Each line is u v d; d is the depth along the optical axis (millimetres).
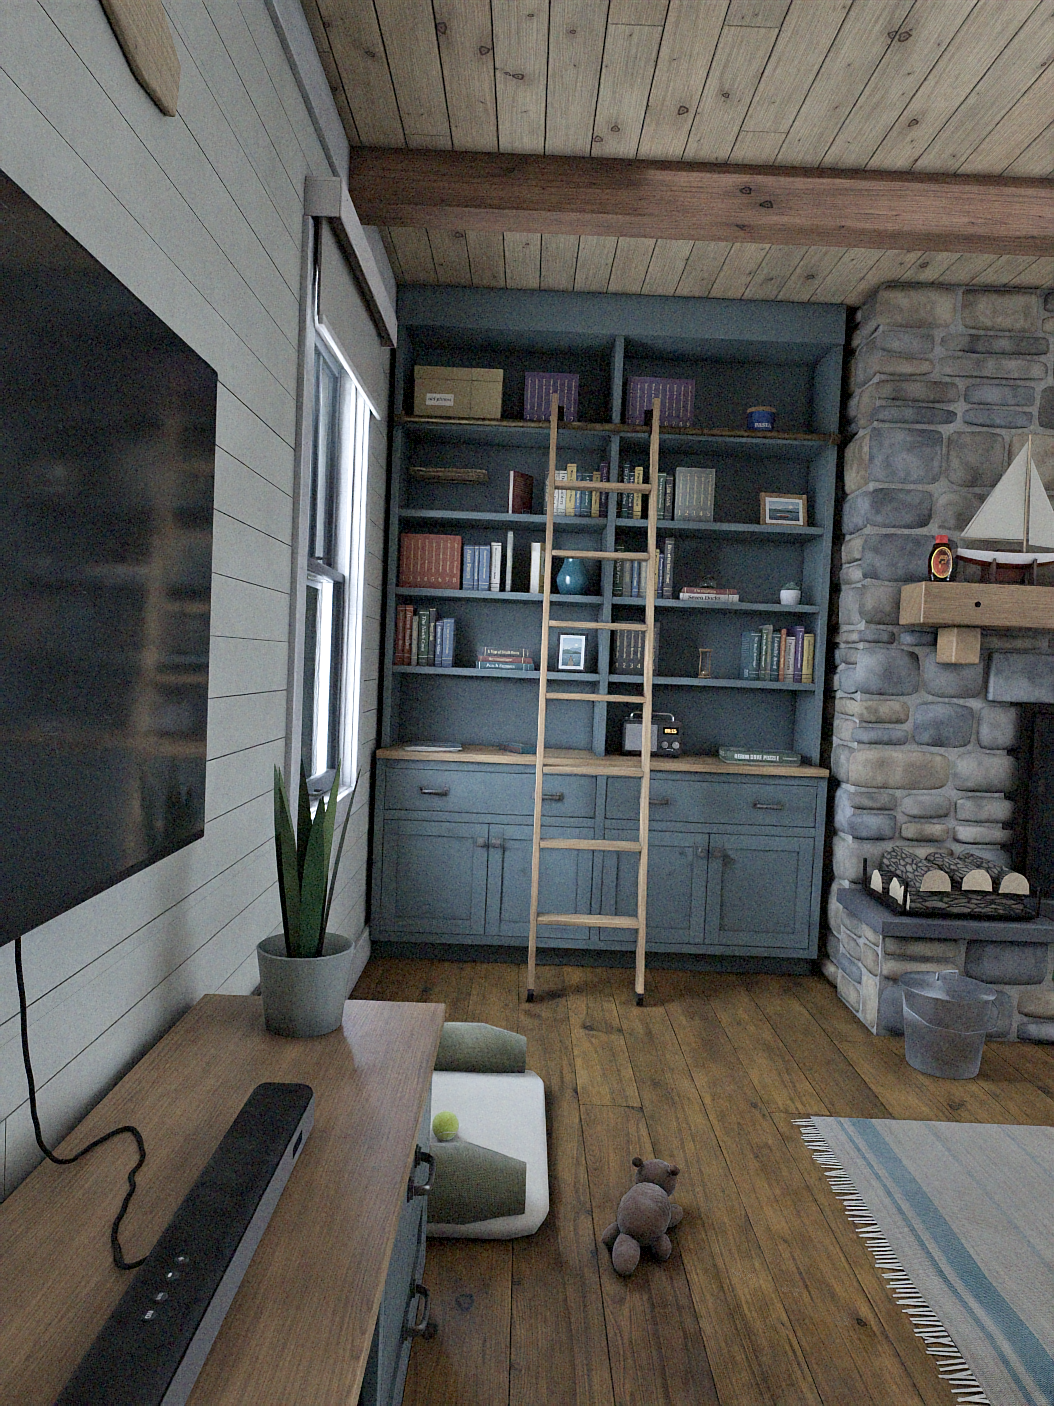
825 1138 2569
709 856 3886
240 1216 1013
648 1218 2036
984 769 3713
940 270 3538
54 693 992
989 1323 1855
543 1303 1868
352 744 3435
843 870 3786
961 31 2231
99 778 1107
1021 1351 1781
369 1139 1313
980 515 3568
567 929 3898
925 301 3644
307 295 2422
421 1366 1688
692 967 3977
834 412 3928
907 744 3736
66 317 983
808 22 2223
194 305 1690
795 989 3792
